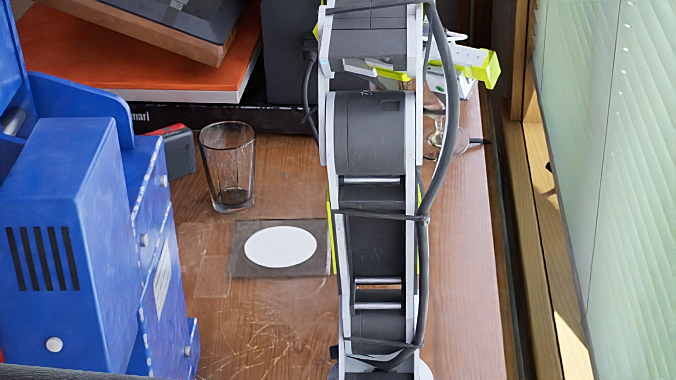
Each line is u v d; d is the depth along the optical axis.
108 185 0.749
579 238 1.196
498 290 1.195
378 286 1.210
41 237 0.690
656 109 0.808
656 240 0.814
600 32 1.094
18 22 1.629
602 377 1.034
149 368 0.880
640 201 0.859
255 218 1.338
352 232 0.865
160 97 1.441
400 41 0.682
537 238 1.474
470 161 1.438
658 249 0.803
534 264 1.423
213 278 1.234
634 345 0.874
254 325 1.158
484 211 1.333
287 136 1.514
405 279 0.903
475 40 2.534
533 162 1.648
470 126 1.520
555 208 1.536
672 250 0.765
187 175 1.433
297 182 1.407
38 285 0.711
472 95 1.602
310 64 1.370
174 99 1.440
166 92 1.436
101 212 0.730
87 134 0.748
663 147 0.805
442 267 1.236
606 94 1.020
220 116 1.504
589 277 1.098
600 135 1.040
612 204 0.975
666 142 0.765
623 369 0.948
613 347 0.973
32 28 1.608
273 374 1.090
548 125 1.464
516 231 1.500
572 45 1.272
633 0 0.941
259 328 1.154
